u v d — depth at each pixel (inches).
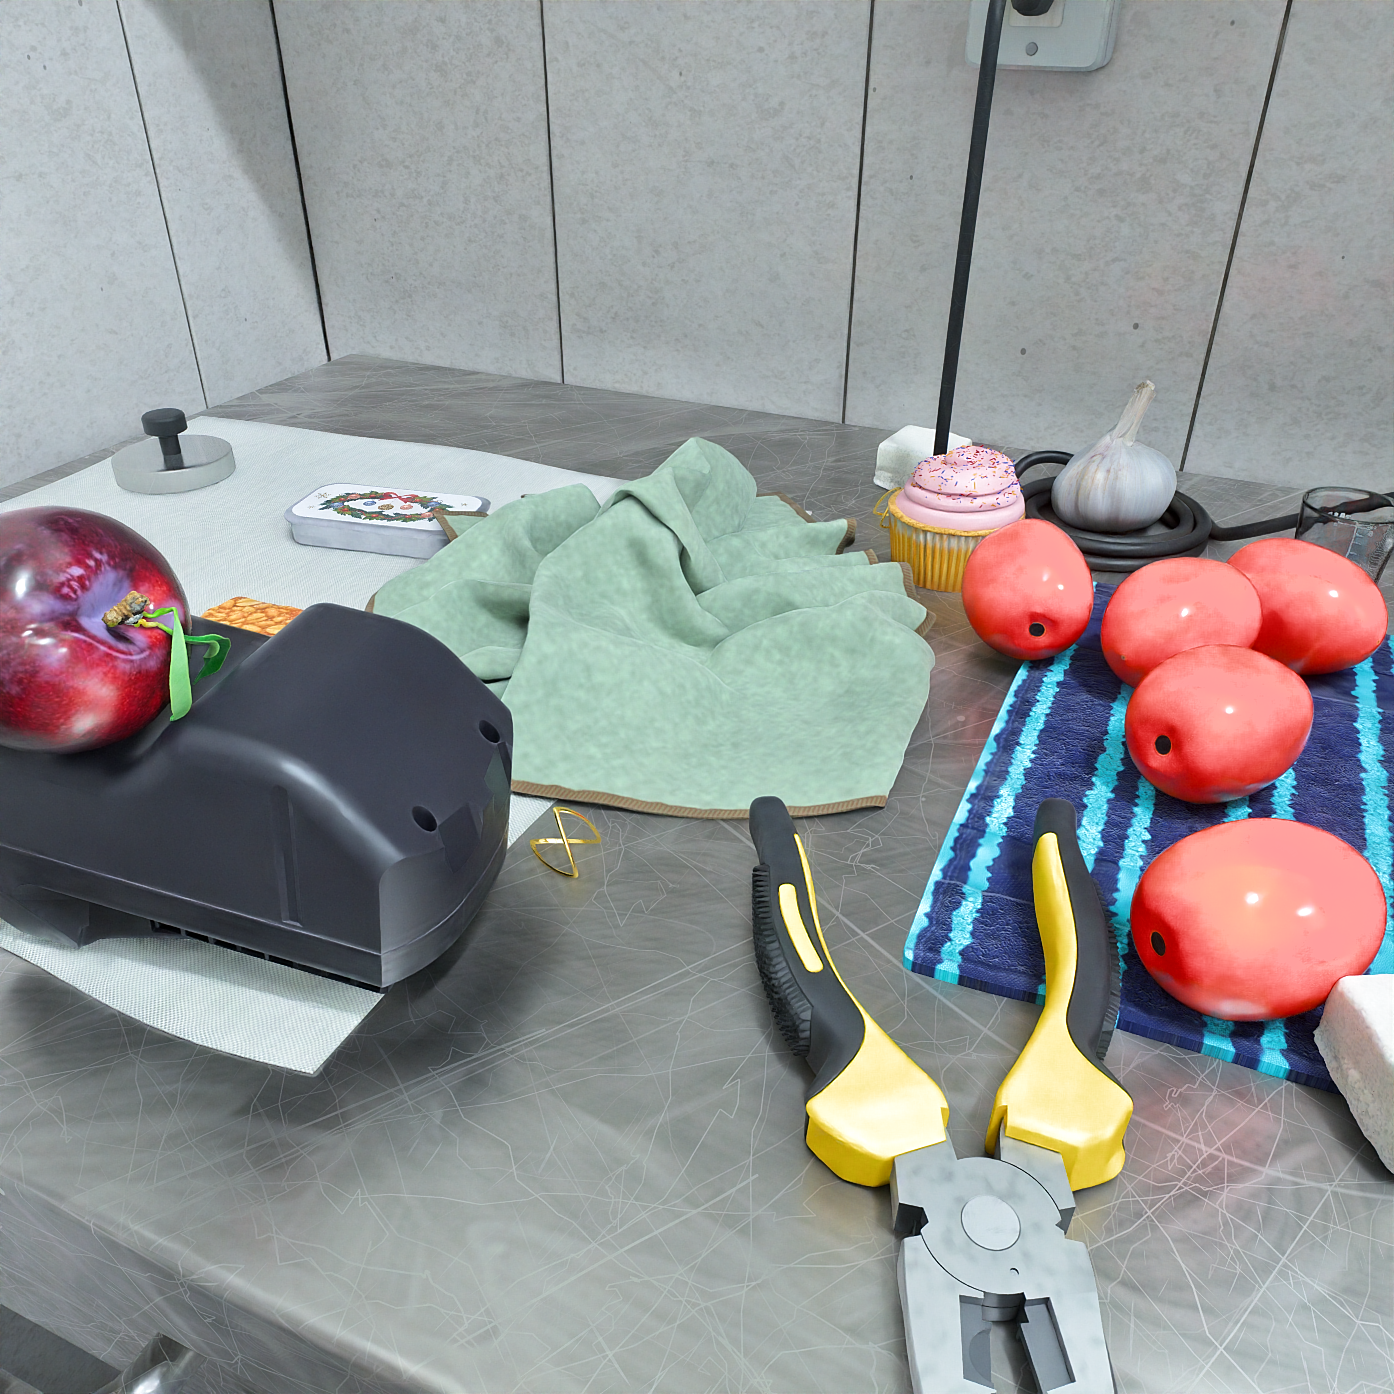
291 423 28.50
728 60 25.98
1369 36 21.25
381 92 29.80
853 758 15.90
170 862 11.32
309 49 30.04
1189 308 24.60
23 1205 10.66
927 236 26.06
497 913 13.58
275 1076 11.55
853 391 28.49
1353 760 16.06
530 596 17.45
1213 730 13.92
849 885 14.03
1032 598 17.21
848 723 16.64
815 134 25.98
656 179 27.95
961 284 20.98
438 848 11.12
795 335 28.40
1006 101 24.14
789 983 11.45
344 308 33.52
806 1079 11.55
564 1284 9.72
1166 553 21.39
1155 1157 10.80
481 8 27.70
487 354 32.29
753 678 18.01
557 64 27.60
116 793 11.01
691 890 13.94
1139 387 21.80
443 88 29.06
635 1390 9.00
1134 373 25.66
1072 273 25.20
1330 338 23.81
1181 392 25.46
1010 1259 9.34
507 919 13.50
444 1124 11.08
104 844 11.42
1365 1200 10.43
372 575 21.21
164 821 11.03
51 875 11.89
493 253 30.71
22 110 24.59
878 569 20.05
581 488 21.17
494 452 26.82
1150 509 22.03
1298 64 21.87
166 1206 10.32
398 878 10.87
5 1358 31.66
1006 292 25.94
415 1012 12.28
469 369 32.78
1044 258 25.29
